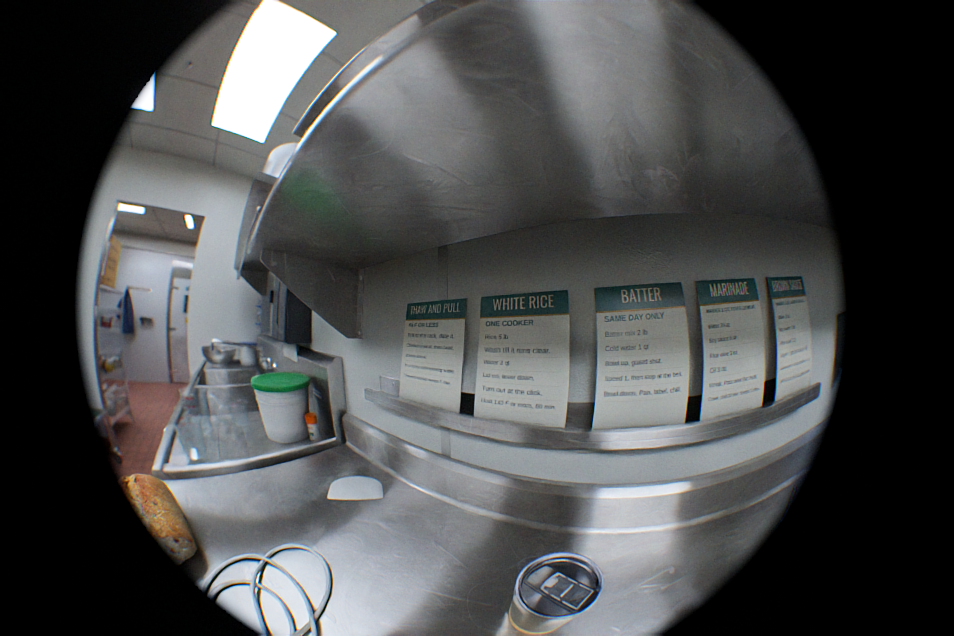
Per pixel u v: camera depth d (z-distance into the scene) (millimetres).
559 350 272
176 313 1572
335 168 162
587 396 257
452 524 249
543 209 259
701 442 141
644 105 71
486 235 354
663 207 193
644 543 102
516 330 310
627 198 199
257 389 393
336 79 241
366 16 296
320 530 174
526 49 59
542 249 309
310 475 316
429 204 253
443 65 75
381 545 181
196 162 624
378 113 109
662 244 213
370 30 398
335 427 500
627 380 214
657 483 159
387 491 328
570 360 277
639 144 111
